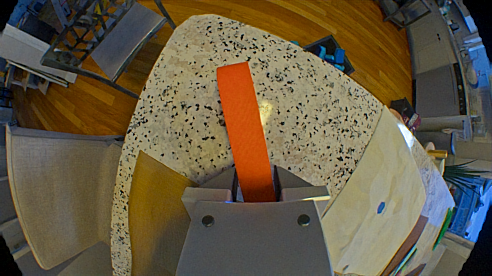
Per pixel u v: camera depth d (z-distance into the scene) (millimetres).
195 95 138
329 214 144
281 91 142
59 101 943
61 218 199
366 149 148
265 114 142
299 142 144
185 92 138
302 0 1081
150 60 1015
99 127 991
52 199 177
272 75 142
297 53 143
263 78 141
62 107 949
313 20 1086
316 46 961
